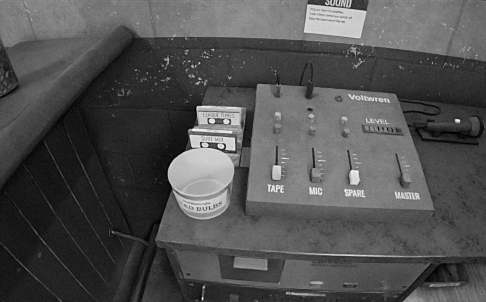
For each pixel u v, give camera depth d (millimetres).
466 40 676
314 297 625
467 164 611
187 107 931
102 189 1145
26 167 721
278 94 659
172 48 802
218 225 511
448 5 628
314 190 508
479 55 695
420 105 796
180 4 718
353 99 655
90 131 1042
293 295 625
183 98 910
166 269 1385
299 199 498
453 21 652
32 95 529
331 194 502
